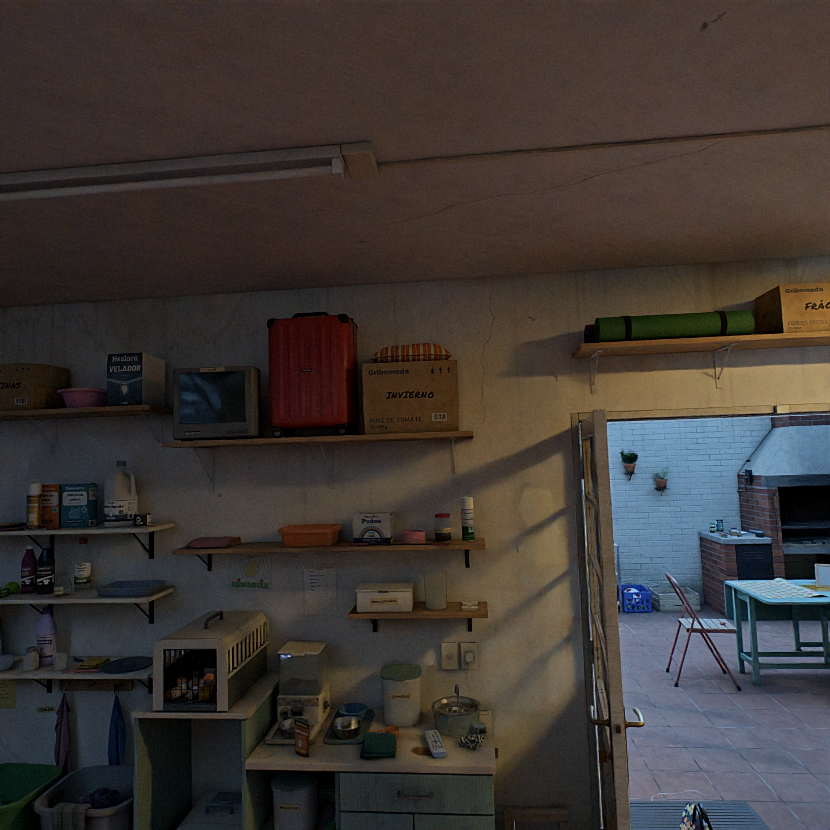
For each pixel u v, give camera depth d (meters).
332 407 2.579
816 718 4.173
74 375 3.006
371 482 2.808
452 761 2.207
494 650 2.691
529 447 2.746
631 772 3.543
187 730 2.743
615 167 1.787
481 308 2.819
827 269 2.672
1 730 2.899
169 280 2.723
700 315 2.480
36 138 1.534
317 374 2.603
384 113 1.473
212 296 2.963
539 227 2.235
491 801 2.151
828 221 2.267
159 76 1.307
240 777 2.763
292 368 2.618
